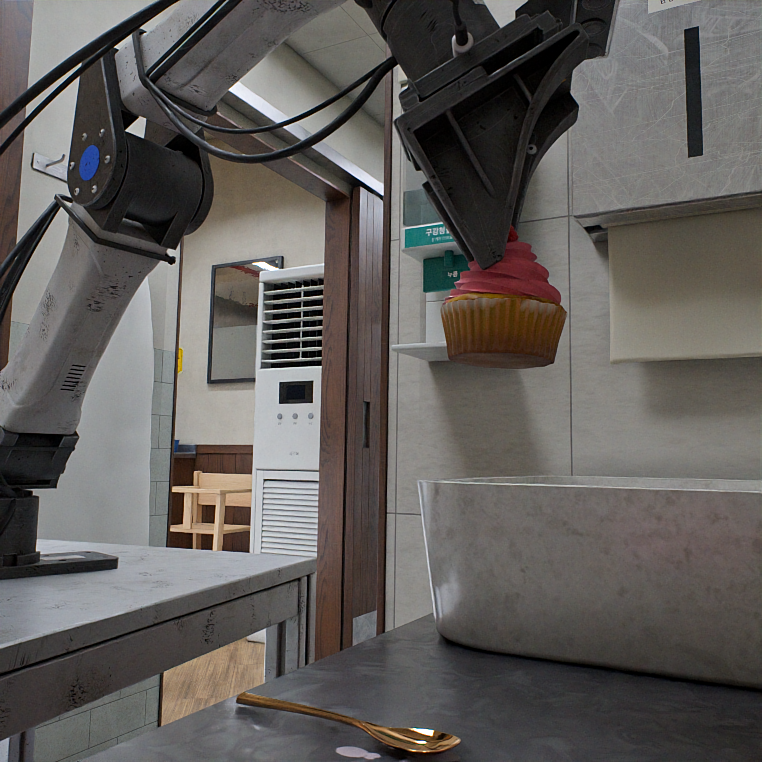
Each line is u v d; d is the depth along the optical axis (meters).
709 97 0.814
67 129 1.997
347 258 3.296
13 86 1.732
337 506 3.188
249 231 4.303
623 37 0.866
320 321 3.663
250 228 4.302
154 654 0.543
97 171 0.534
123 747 0.346
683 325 0.866
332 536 3.184
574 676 0.474
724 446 0.869
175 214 0.577
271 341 3.714
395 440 1.072
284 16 0.498
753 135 0.789
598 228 0.958
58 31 1.983
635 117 0.850
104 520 1.927
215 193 4.458
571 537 0.498
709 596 0.458
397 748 0.337
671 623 0.468
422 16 0.399
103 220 0.545
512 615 0.517
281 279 3.715
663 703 0.423
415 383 1.066
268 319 3.792
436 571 0.558
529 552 0.511
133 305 2.032
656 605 0.472
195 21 0.515
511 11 1.056
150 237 0.590
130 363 1.995
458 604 0.539
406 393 1.071
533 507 0.510
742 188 0.789
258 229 4.273
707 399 0.883
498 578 0.522
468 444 1.018
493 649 0.524
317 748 0.349
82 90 0.558
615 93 0.864
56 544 0.883
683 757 0.345
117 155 0.524
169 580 0.639
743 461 0.858
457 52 0.382
